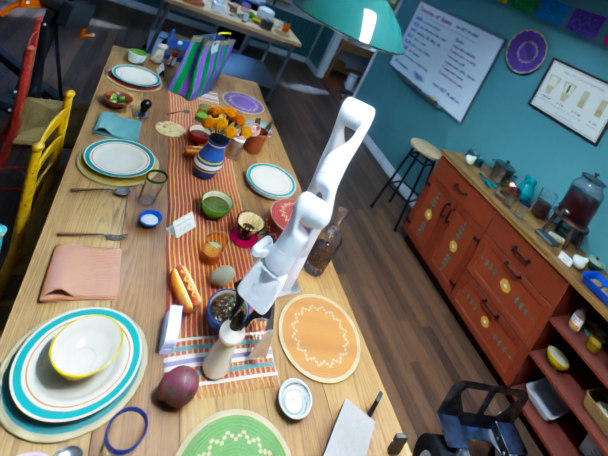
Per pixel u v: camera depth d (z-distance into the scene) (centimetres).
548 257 230.5
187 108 220.3
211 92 253.4
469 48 401.9
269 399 102.6
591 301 206.5
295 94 536.5
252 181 180.6
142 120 190.5
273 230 153.5
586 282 215.3
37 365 86.0
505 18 379.5
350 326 134.8
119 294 109.7
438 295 287.3
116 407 86.5
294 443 96.1
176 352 102.5
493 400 224.8
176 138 189.3
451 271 281.1
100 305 104.8
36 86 273.9
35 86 273.4
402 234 339.7
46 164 233.6
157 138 182.9
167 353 101.1
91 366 90.1
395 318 247.9
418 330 247.5
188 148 178.9
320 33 703.7
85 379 88.1
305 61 707.6
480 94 372.6
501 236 259.4
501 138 338.6
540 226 265.6
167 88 231.4
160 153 173.9
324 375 114.8
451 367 232.7
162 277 120.3
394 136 450.6
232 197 168.6
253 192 178.7
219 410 95.3
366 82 533.7
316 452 96.5
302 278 145.3
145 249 126.5
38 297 99.8
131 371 92.2
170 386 90.5
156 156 170.8
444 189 309.4
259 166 194.7
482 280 259.9
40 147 124.9
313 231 131.3
